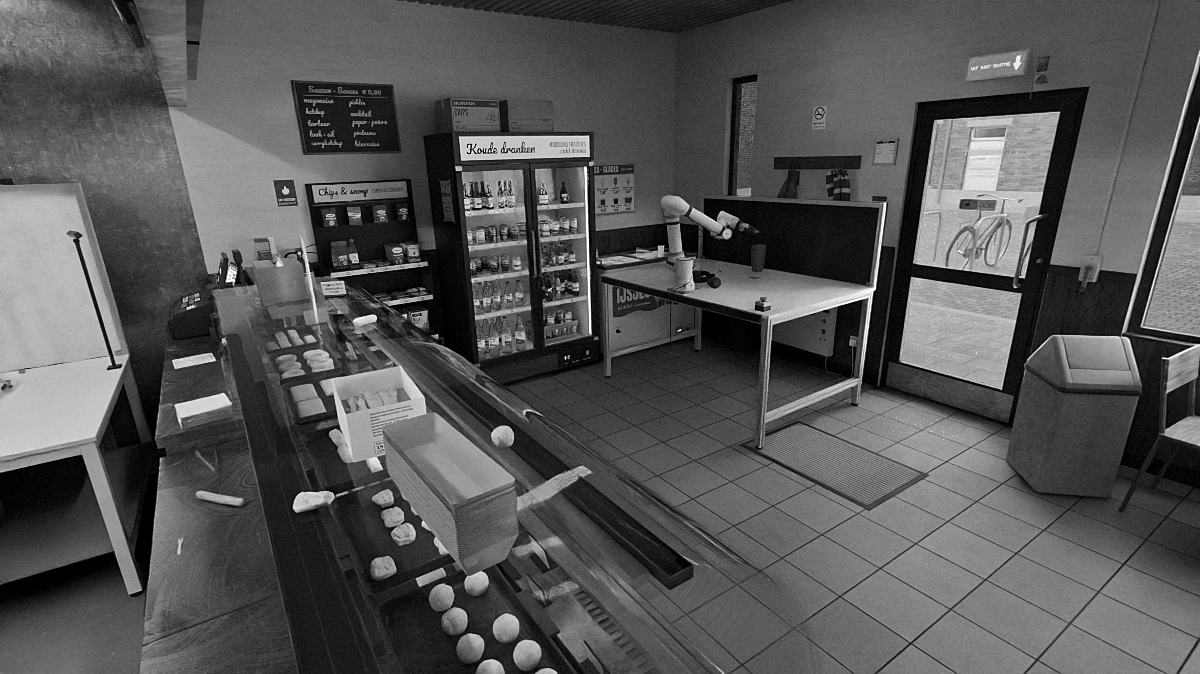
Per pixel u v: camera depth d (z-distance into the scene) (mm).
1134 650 2170
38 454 2280
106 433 3714
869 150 4286
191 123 3749
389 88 4333
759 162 5128
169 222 3808
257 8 3796
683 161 5910
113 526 2473
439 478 657
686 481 3349
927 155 3990
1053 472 3081
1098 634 2243
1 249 3020
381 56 4265
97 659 2262
